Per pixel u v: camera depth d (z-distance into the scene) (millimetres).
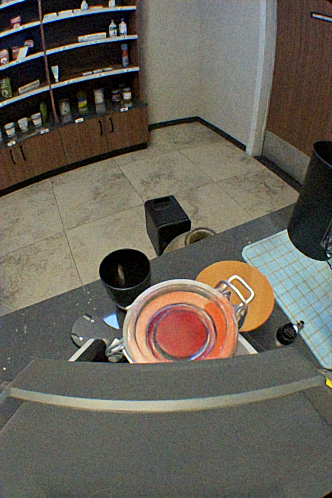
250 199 1951
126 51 1852
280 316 458
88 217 1856
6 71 1634
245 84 2010
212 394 60
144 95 2486
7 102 1605
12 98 1605
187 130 2795
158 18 1863
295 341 421
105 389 65
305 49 1331
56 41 1657
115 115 2066
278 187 2063
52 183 2180
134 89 2182
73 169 2312
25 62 1668
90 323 421
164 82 2459
